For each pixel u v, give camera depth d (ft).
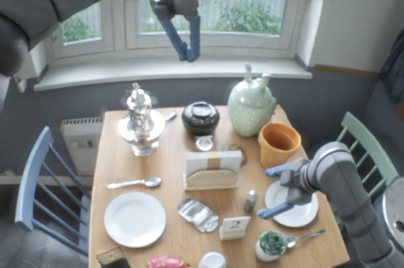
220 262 1.823
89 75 3.626
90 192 3.553
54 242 4.102
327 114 5.014
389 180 2.625
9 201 4.574
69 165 4.836
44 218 4.454
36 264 3.709
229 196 2.668
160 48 4.060
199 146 3.010
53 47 3.570
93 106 3.995
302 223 2.380
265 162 2.905
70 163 4.801
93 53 3.878
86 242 2.927
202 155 2.493
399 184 2.927
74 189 5.182
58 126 4.114
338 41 3.821
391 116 4.221
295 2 3.770
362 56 4.085
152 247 2.164
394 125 4.142
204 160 2.483
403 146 3.896
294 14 3.936
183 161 2.976
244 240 2.293
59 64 3.813
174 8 1.525
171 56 4.161
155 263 1.833
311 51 3.931
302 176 1.624
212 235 2.318
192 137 3.274
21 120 3.821
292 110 4.776
